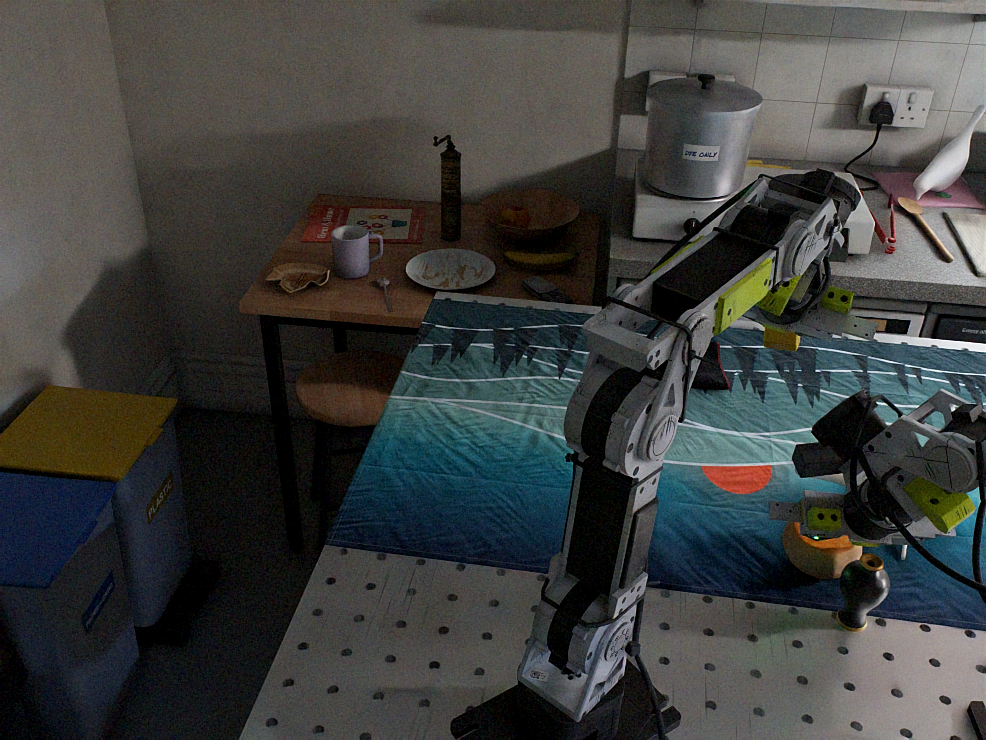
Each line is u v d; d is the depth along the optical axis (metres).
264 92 2.426
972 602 1.161
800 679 1.070
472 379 1.544
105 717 1.972
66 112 2.236
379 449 1.388
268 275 2.102
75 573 1.774
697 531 1.257
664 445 0.809
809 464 1.057
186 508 2.602
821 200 0.964
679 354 0.769
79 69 2.274
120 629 1.999
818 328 1.059
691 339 0.765
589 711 0.931
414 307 2.038
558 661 0.925
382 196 2.538
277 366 2.153
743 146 1.878
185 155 2.548
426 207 2.472
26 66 2.067
